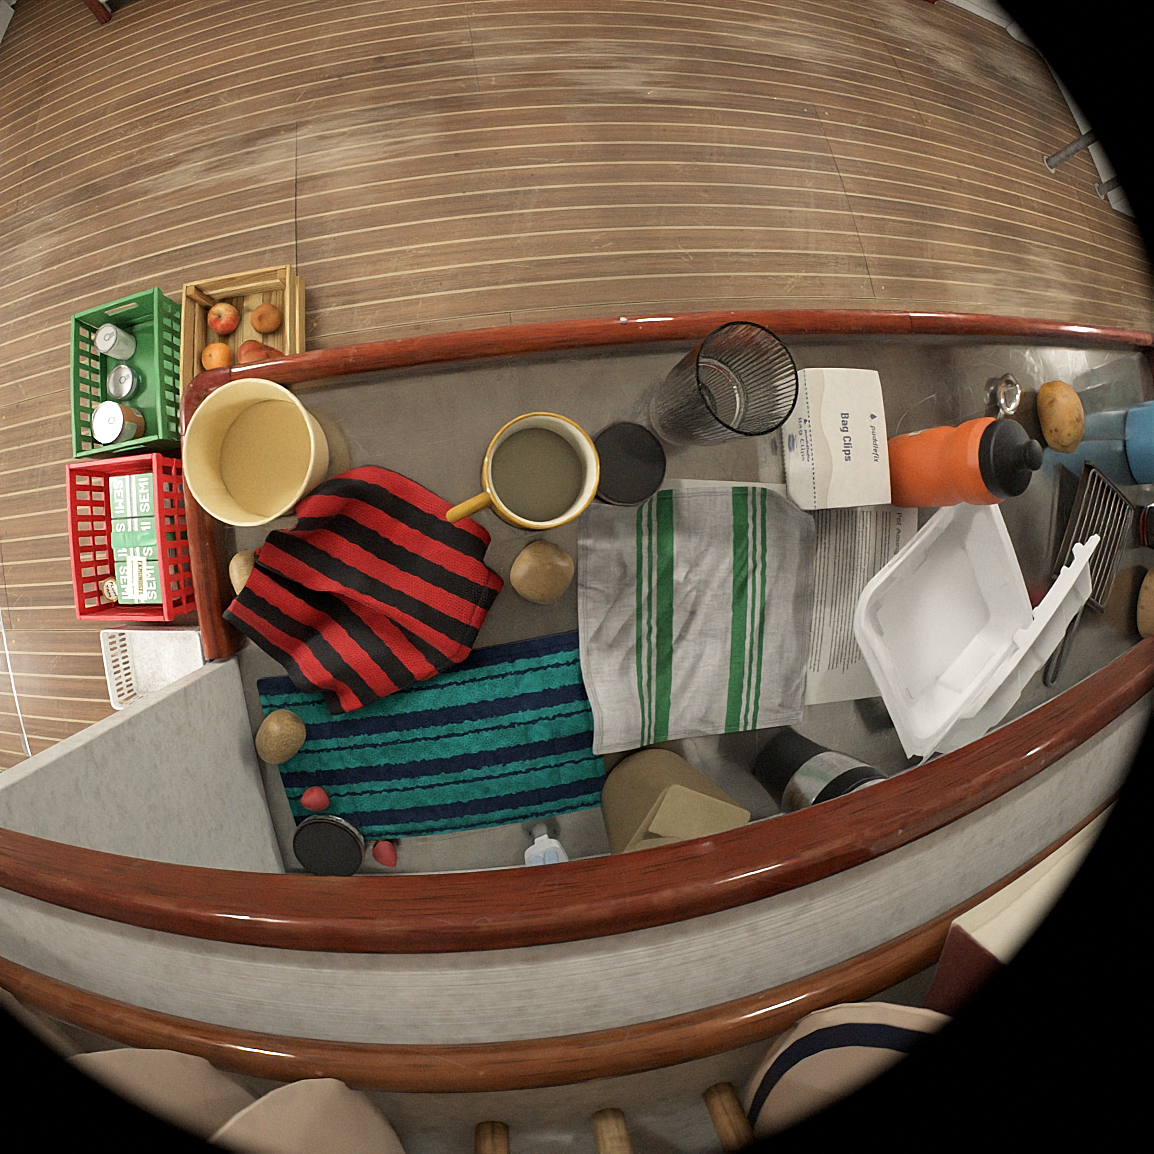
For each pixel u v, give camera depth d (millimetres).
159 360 1299
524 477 543
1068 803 125
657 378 551
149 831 328
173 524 1327
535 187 1474
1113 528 521
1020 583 497
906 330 520
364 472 525
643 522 546
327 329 1465
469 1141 123
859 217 1468
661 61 1488
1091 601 522
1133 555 539
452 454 550
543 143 1478
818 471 487
